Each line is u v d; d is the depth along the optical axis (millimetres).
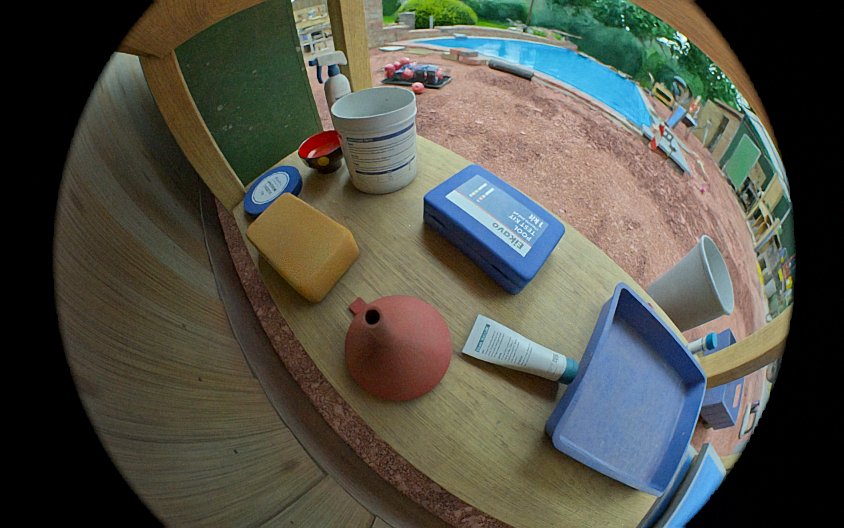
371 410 256
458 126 972
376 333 163
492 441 232
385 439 236
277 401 306
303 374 456
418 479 342
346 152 369
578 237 395
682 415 166
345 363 287
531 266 293
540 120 1075
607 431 211
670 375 231
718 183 1387
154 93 113
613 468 169
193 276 309
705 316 266
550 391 262
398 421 250
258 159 532
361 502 214
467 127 969
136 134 162
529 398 260
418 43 2256
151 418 56
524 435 233
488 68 1659
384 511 220
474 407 258
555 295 336
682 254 625
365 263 366
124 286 98
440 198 354
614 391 243
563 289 341
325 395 435
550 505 162
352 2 288
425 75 1219
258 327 473
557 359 250
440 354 267
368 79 508
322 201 438
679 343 213
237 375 263
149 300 144
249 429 190
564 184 784
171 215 303
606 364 269
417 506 289
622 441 193
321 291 315
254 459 148
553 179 794
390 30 2317
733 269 557
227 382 221
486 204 348
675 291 382
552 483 184
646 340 274
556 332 305
